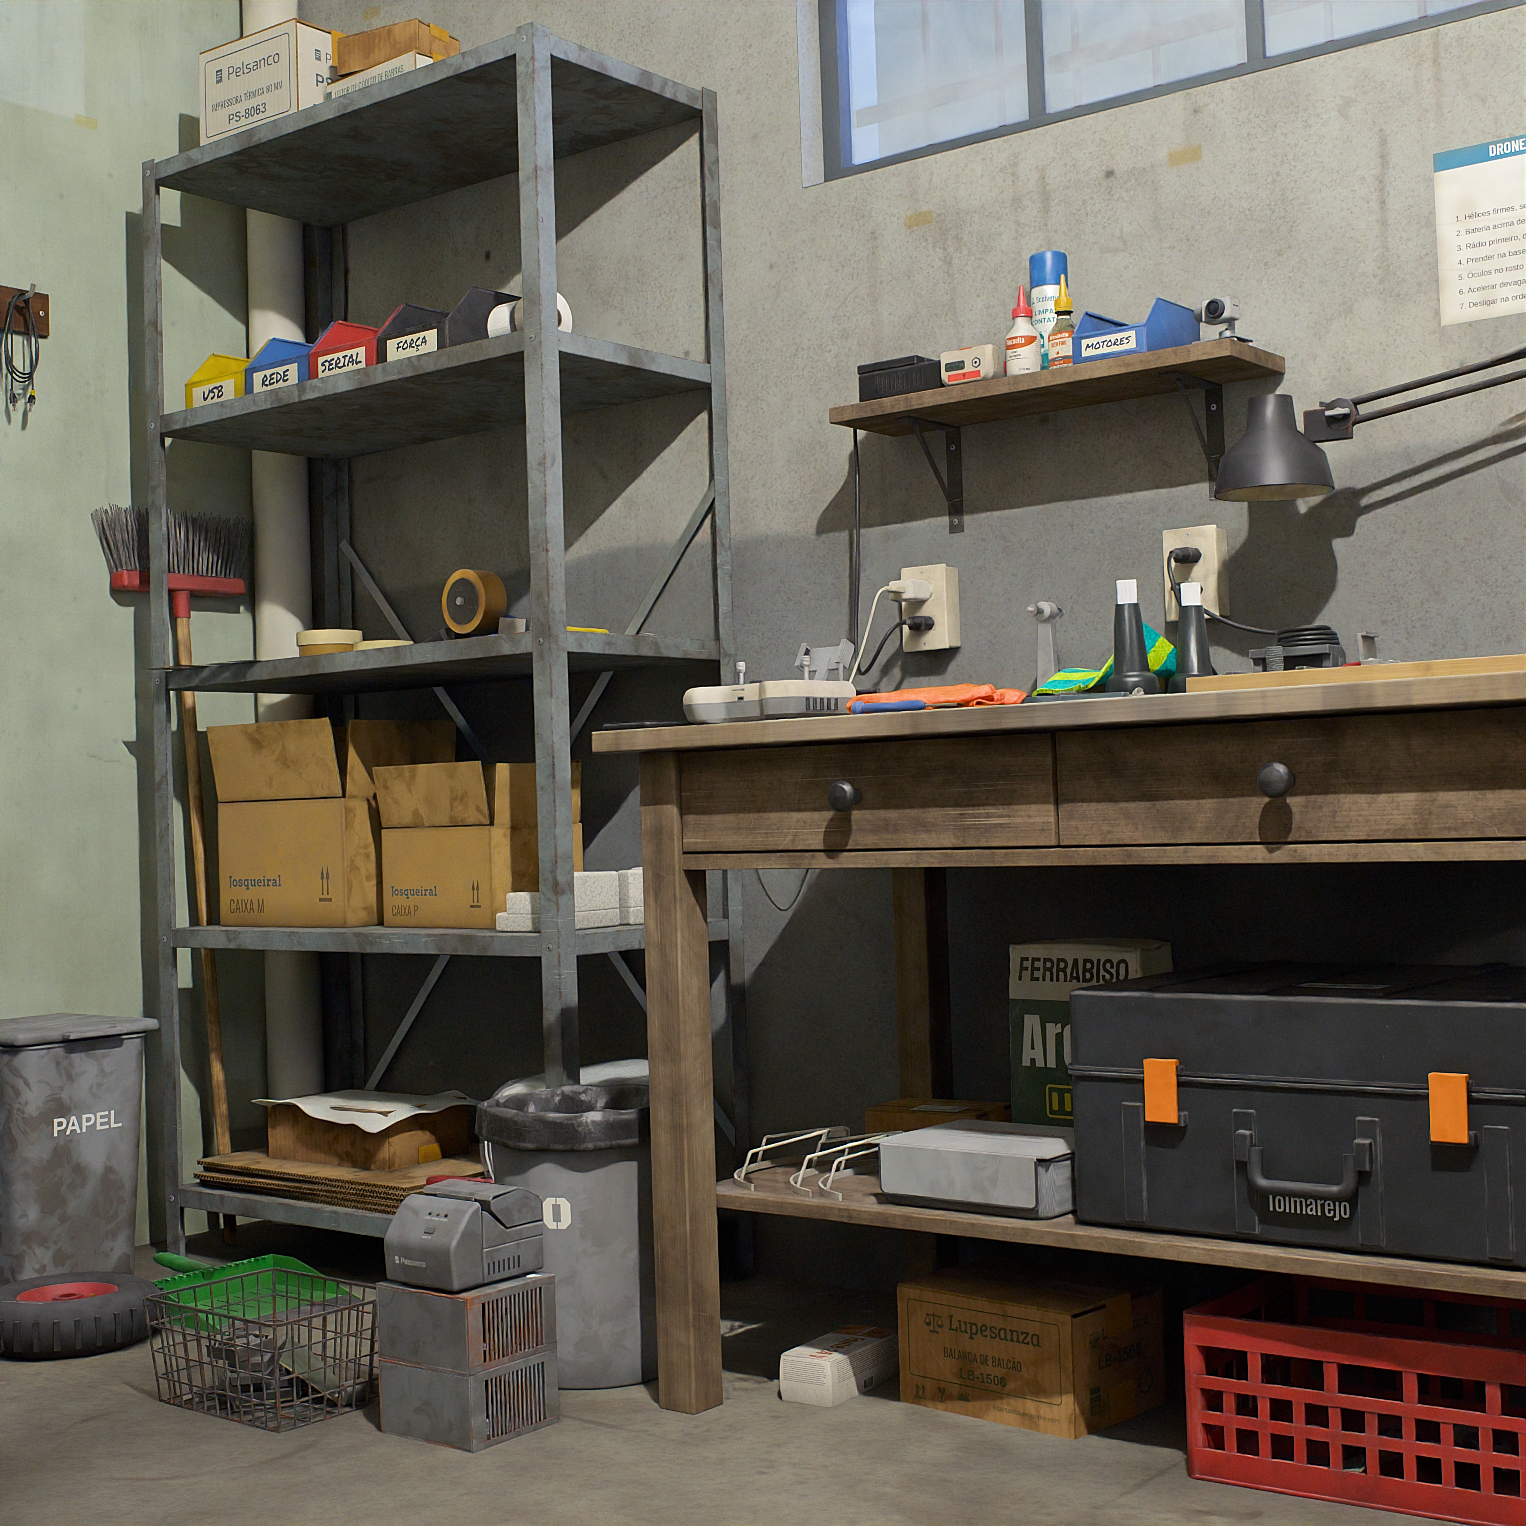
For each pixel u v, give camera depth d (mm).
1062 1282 2444
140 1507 2164
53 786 3449
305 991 3706
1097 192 2818
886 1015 3028
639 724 2454
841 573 3079
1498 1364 1968
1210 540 2673
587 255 3394
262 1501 2174
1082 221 2832
